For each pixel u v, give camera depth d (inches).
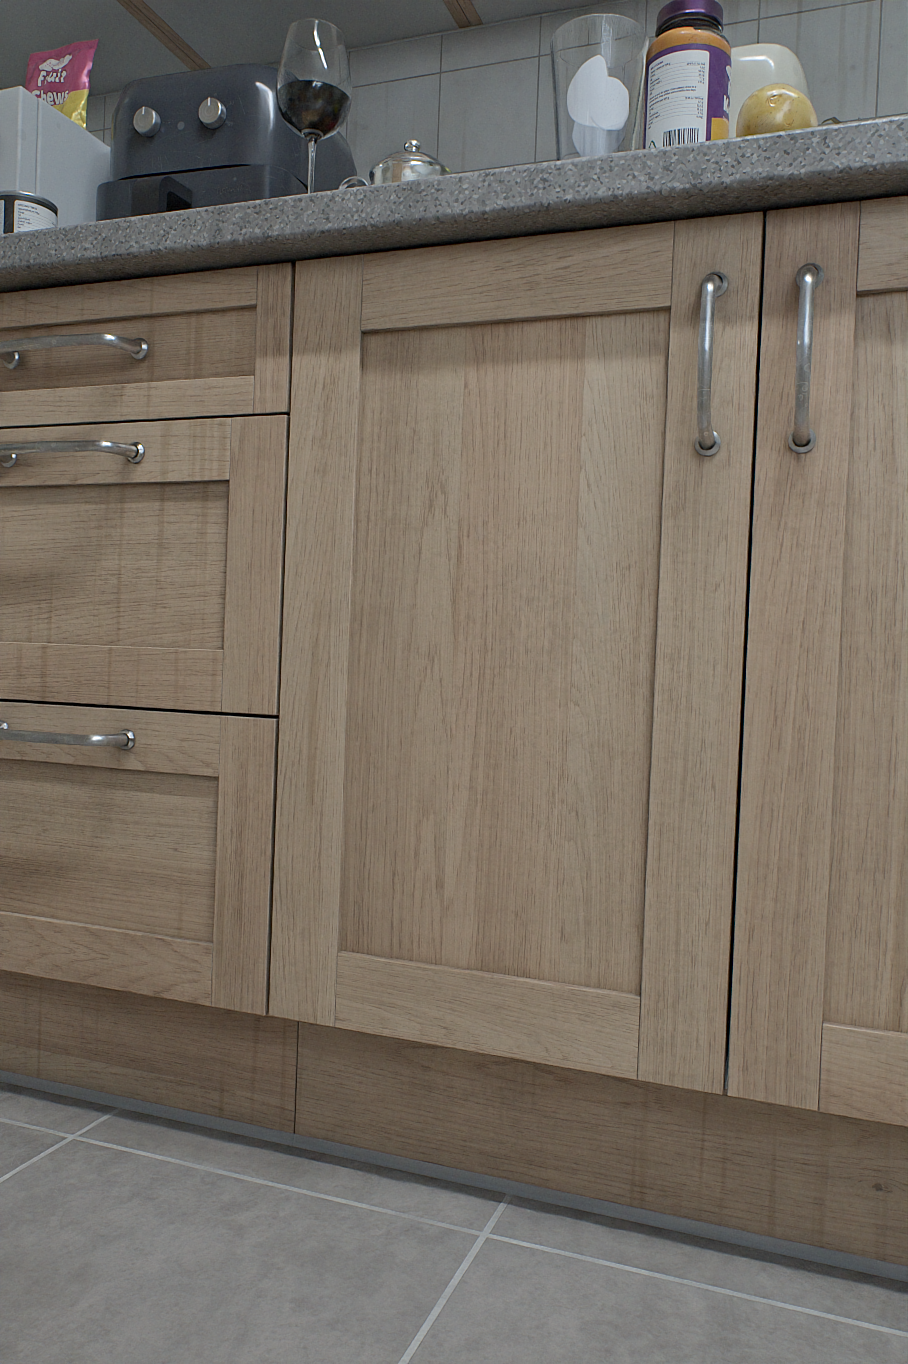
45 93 57.74
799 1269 34.68
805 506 32.78
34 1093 46.01
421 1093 40.15
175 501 41.17
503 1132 39.02
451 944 37.29
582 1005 35.35
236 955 39.98
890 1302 33.04
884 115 52.72
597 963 35.47
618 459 35.11
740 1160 36.07
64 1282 32.40
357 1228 36.13
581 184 33.57
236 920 39.97
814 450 32.67
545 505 36.00
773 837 33.17
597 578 35.39
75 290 42.39
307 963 38.93
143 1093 44.56
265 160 49.73
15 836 44.01
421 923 37.68
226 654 40.05
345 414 38.25
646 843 34.87
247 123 49.52
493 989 36.44
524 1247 35.35
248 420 39.65
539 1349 30.11
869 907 32.50
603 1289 33.14
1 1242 34.44
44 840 43.49
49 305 42.84
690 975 34.09
